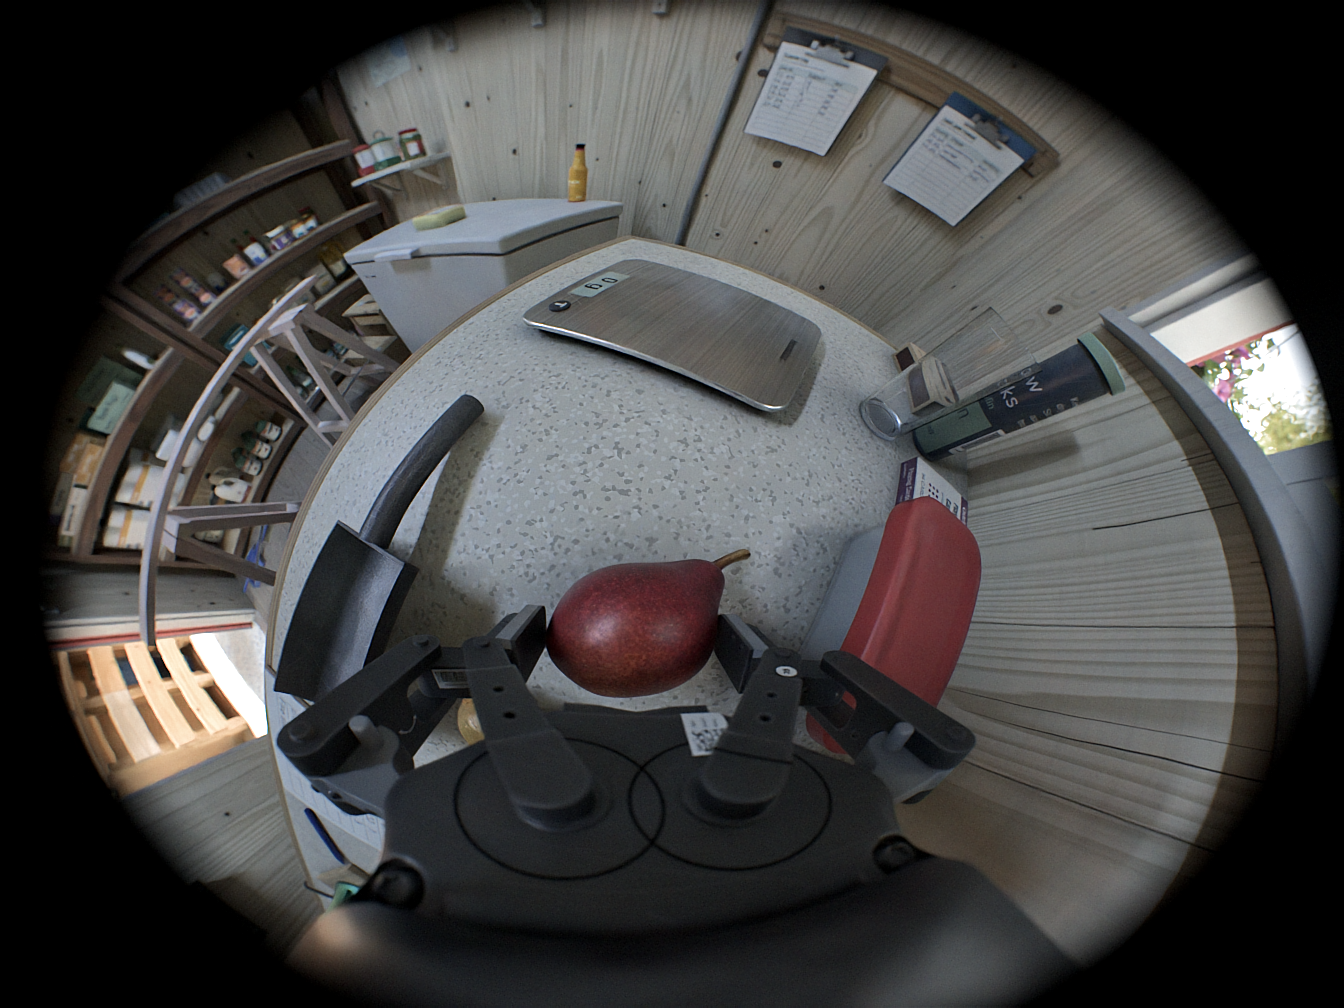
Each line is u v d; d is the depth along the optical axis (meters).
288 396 0.365
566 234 0.378
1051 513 0.138
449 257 0.295
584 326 0.163
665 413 0.182
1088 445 0.099
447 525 0.141
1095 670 0.053
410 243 0.211
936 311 0.394
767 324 0.200
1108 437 0.075
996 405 0.137
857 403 0.227
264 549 0.546
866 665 0.074
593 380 0.176
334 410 0.788
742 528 0.179
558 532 0.156
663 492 0.173
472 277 0.381
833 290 0.627
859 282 0.548
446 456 0.146
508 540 0.149
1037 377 0.091
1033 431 0.168
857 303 0.636
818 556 0.188
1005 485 0.202
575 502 0.161
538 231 0.310
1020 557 0.162
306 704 0.071
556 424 0.166
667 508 0.171
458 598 0.136
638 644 0.090
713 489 0.179
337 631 0.089
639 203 0.430
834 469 0.204
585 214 0.341
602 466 0.167
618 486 0.168
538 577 0.149
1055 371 0.074
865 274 0.506
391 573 0.122
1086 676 0.057
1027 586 0.144
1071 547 0.110
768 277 0.254
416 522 0.136
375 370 0.709
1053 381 0.080
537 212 0.298
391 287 0.368
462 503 0.145
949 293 0.341
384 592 0.116
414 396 0.144
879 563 0.133
